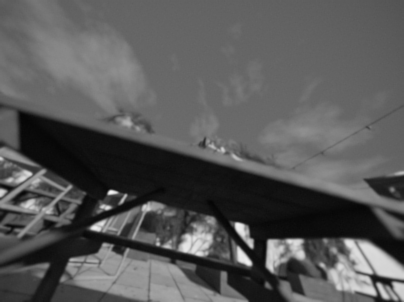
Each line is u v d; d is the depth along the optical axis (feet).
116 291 3.817
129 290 4.085
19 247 1.139
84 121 1.056
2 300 2.418
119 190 2.532
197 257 2.607
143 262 8.558
